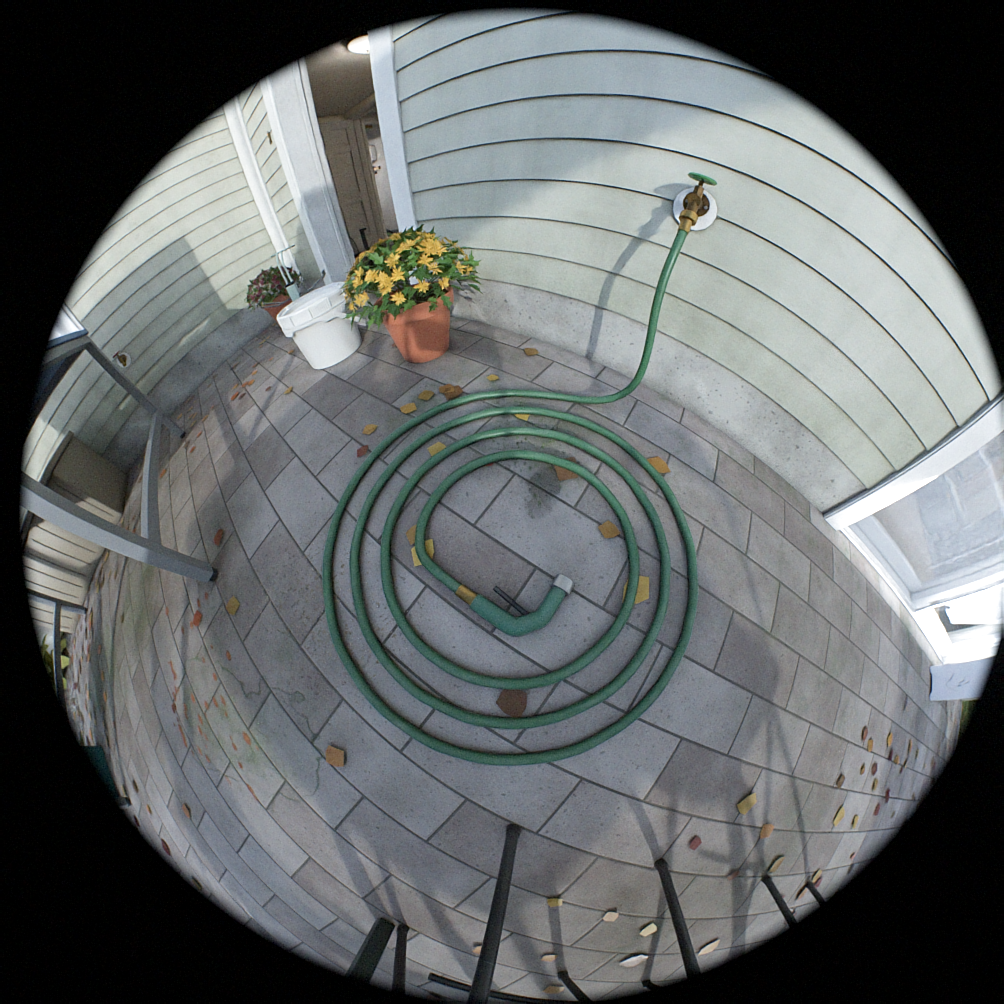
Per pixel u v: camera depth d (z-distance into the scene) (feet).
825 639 1.220
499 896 0.382
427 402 2.191
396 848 0.680
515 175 1.159
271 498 1.727
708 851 0.580
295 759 0.873
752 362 1.482
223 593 1.313
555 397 2.176
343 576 1.488
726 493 1.854
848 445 1.203
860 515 1.368
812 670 1.122
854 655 1.083
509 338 2.724
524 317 2.550
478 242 1.912
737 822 0.658
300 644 1.252
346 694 1.153
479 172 1.204
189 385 2.748
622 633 1.393
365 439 2.000
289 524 1.630
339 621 1.355
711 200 0.732
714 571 1.555
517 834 0.770
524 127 0.741
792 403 1.436
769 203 0.516
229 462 1.919
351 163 3.898
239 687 1.015
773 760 0.850
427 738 1.048
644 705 1.137
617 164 0.823
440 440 1.988
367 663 1.259
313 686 1.141
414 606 1.439
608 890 0.531
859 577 1.442
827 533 1.694
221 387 2.738
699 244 1.051
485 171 1.184
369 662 1.263
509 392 2.169
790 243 0.625
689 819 0.759
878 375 0.690
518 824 0.843
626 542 1.615
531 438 2.010
